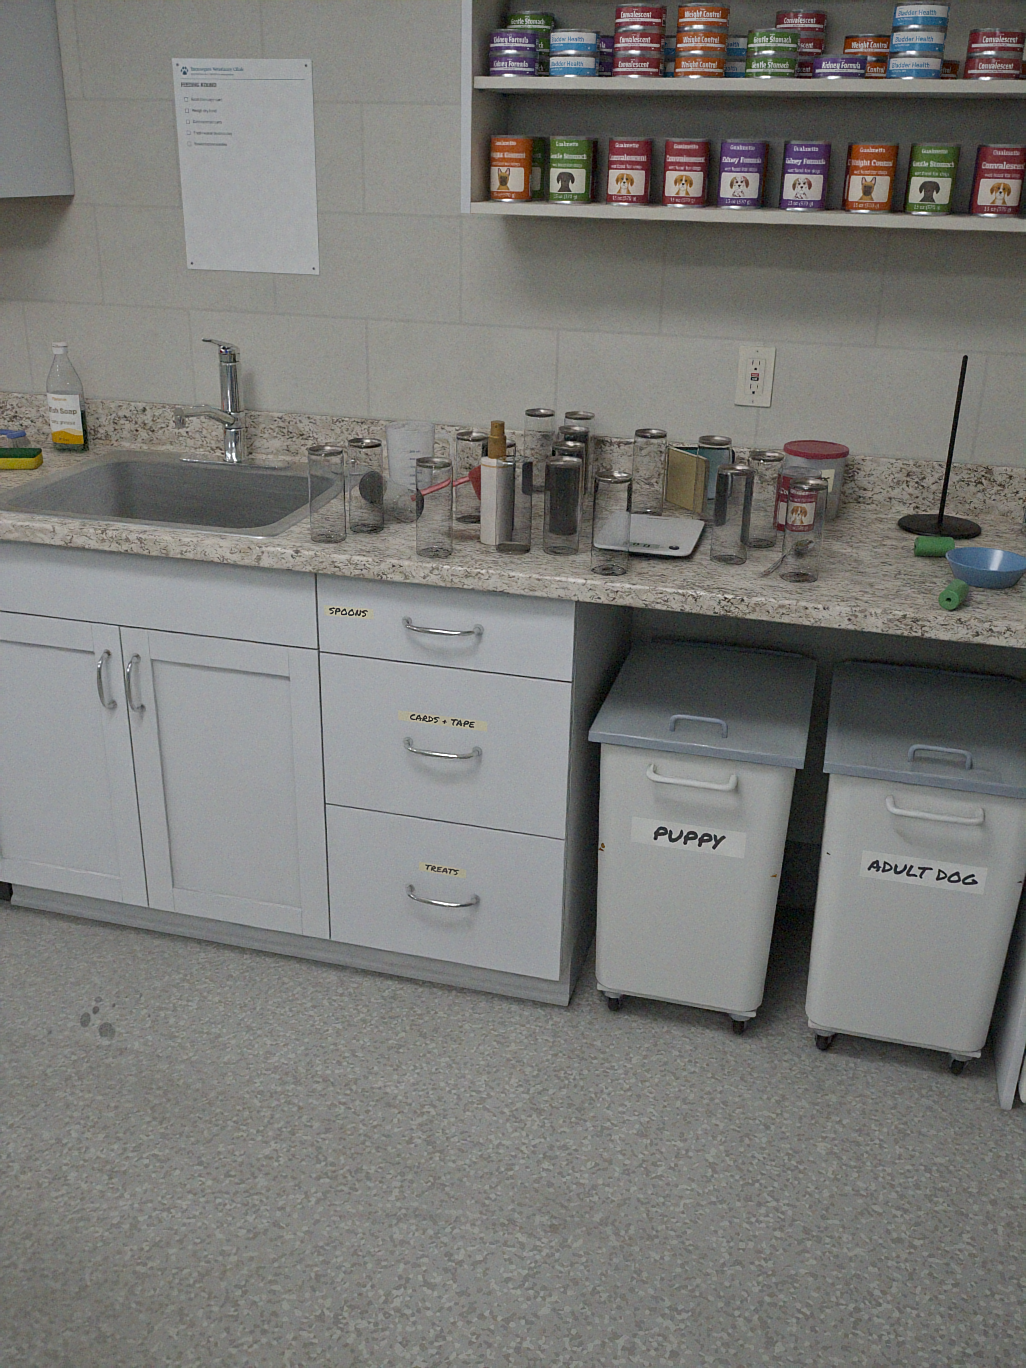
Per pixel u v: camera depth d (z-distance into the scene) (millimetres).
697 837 2219
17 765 2534
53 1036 2373
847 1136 2170
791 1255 1933
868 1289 1878
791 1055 2363
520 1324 1810
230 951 2634
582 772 2333
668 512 2416
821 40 2147
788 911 2814
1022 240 2249
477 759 2239
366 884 2404
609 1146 2138
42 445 2844
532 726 2185
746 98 2273
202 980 2540
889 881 2155
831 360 2408
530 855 2283
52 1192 2020
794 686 2561
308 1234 1952
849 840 2145
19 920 2723
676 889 2273
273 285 2645
